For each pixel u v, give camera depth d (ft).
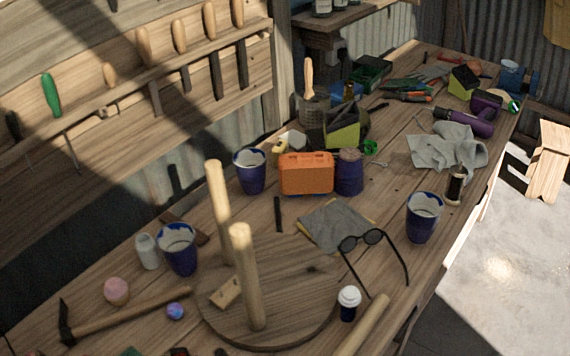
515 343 5.034
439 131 4.217
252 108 4.567
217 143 4.321
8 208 2.391
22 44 2.091
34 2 2.033
